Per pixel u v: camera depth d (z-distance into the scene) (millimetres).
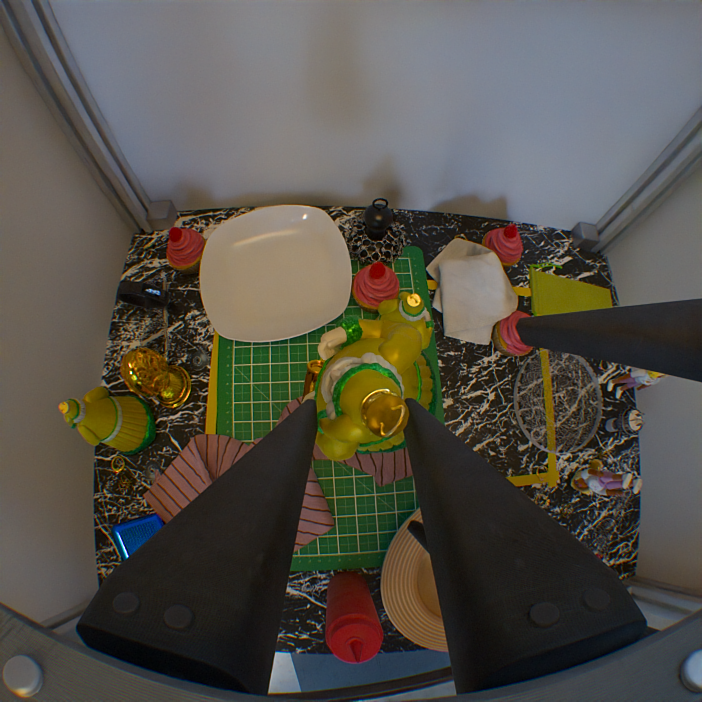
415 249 567
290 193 550
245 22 263
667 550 379
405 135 434
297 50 306
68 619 282
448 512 69
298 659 804
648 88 279
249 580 50
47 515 318
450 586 56
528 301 559
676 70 235
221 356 501
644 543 436
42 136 276
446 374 517
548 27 248
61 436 373
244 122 403
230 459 447
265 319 513
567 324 119
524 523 60
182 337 508
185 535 57
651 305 99
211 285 504
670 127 323
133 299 486
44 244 328
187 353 502
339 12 262
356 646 251
